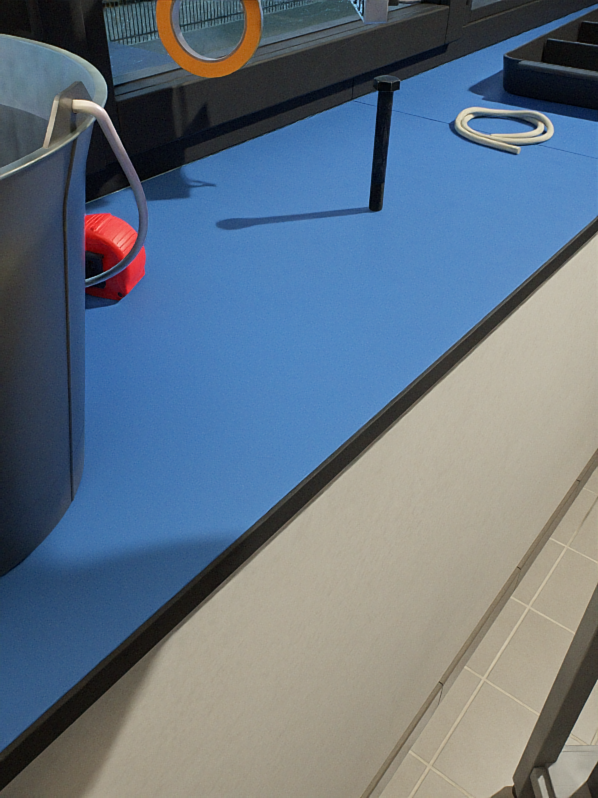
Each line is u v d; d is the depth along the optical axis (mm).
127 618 387
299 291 666
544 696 1352
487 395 793
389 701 1022
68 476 431
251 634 537
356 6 786
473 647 1390
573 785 1084
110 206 808
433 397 652
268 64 927
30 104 424
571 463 1527
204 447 495
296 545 538
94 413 522
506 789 1220
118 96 783
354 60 1070
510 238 761
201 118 872
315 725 770
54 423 386
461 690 1358
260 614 536
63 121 289
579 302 971
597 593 888
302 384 554
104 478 470
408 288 674
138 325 616
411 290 671
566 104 1141
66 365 379
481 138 985
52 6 661
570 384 1158
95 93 340
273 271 696
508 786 1224
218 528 438
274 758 702
